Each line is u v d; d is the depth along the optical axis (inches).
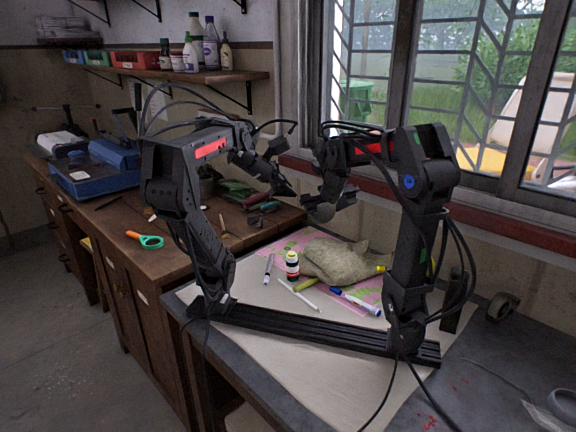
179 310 35.11
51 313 79.06
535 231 30.04
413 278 26.35
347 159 30.79
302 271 39.09
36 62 92.56
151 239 44.27
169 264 39.62
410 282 26.42
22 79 91.63
